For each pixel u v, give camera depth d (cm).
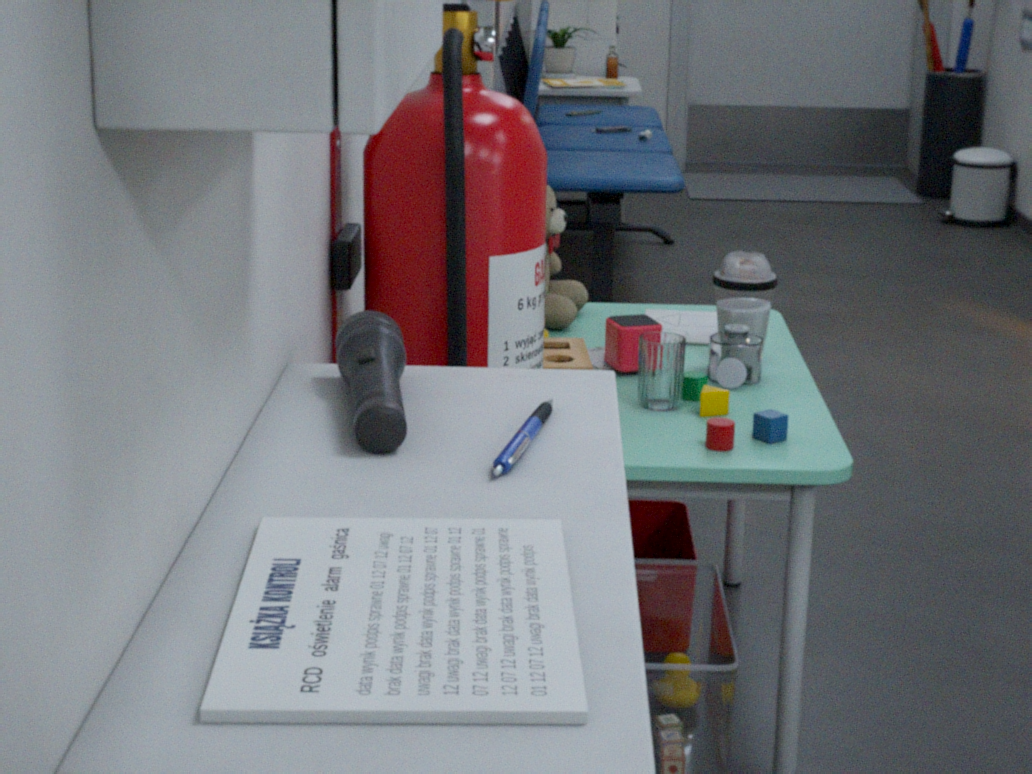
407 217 132.9
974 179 640.0
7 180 56.6
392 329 110.5
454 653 72.3
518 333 136.9
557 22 655.9
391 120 133.7
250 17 65.5
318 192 130.4
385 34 68.1
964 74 686.5
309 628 74.4
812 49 766.2
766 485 227.2
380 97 66.8
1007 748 255.7
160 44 65.9
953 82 688.0
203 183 88.0
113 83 66.4
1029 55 632.4
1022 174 638.1
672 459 224.1
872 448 390.4
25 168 58.5
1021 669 281.5
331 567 81.0
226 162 93.9
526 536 85.3
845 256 590.5
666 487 227.7
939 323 502.5
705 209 670.6
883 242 614.6
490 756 65.1
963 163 641.6
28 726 60.3
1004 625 298.2
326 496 92.0
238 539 85.9
